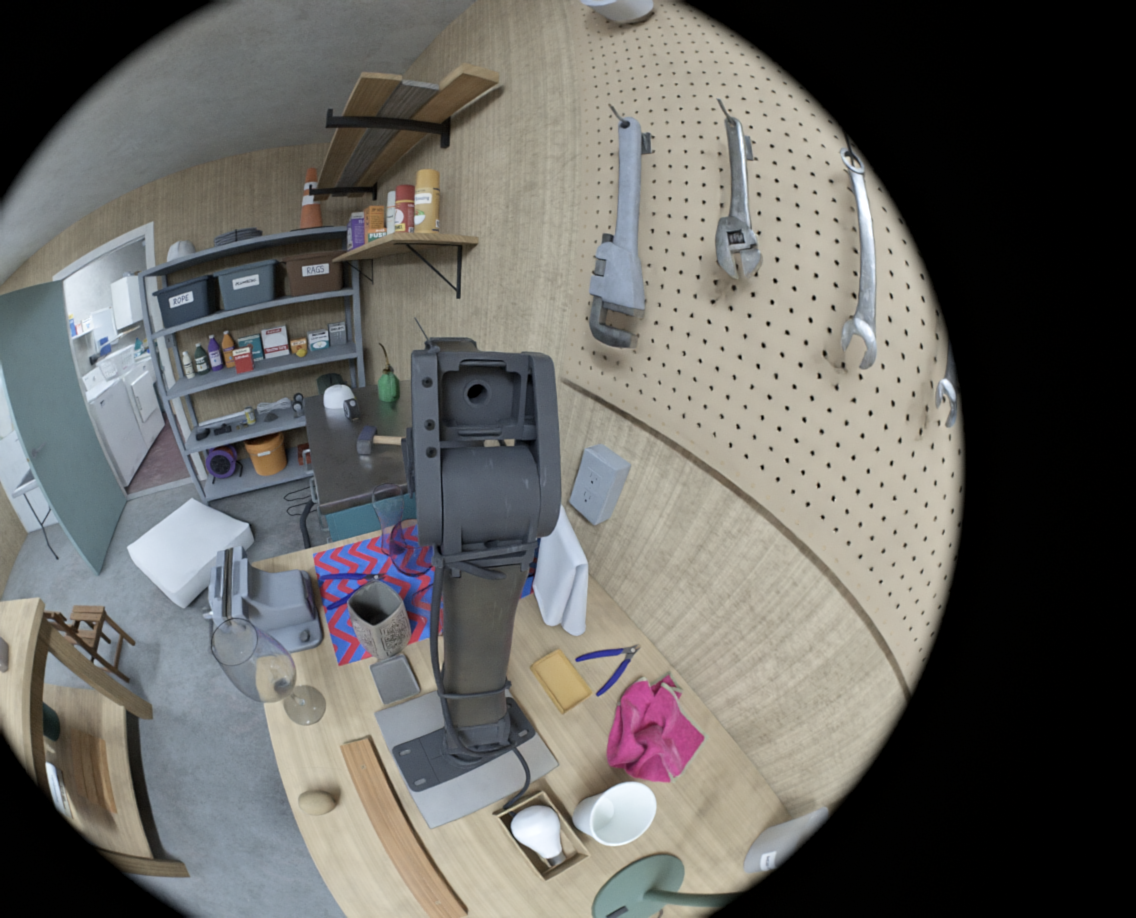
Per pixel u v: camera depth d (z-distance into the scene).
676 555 0.405
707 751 0.251
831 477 0.160
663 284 0.310
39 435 0.799
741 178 0.124
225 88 0.391
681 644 0.395
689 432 0.339
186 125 0.516
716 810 0.146
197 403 1.940
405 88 0.368
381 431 0.960
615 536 0.526
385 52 0.465
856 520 0.126
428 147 0.726
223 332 1.793
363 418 1.031
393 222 0.871
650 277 0.324
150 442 2.650
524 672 0.437
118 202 0.792
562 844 0.190
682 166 0.198
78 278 1.418
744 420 0.261
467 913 0.101
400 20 0.265
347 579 0.576
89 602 1.065
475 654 0.219
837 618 0.139
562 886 0.125
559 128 0.335
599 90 0.209
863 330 0.075
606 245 0.311
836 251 0.079
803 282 0.138
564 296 0.504
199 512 1.666
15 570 0.820
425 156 0.762
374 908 0.100
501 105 0.405
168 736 0.687
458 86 0.364
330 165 0.849
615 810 0.216
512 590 0.202
